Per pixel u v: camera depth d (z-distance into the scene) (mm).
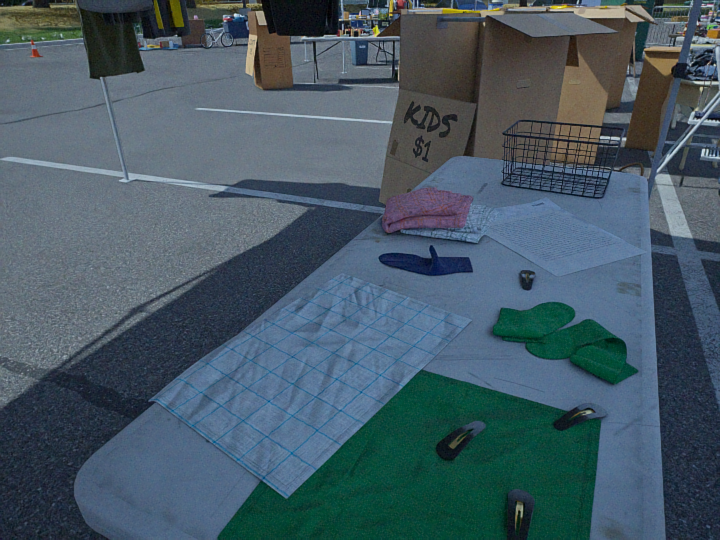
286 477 555
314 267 2620
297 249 2818
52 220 3263
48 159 4615
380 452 585
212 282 2491
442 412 642
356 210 3346
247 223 3170
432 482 547
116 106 7126
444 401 660
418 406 653
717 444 1535
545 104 2386
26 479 1456
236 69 11266
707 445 1532
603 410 639
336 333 801
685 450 1516
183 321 2183
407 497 532
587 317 834
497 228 1167
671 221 3101
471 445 594
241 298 2350
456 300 888
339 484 548
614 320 825
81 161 4538
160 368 1899
